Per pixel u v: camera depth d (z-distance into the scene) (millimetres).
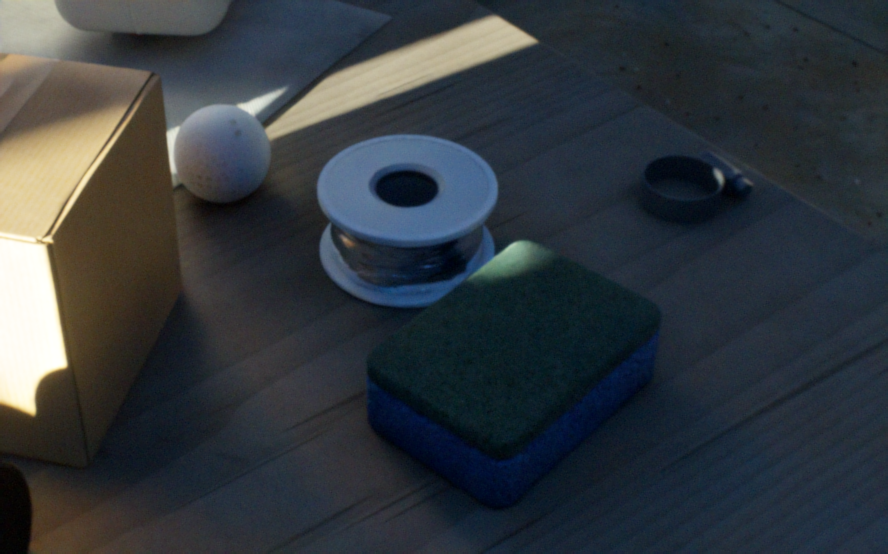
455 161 592
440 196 573
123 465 514
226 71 724
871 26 2361
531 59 718
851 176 2037
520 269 538
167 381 547
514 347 504
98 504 499
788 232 596
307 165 656
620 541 472
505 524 481
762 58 2303
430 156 596
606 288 526
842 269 575
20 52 754
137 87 522
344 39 743
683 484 490
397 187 597
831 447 500
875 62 2272
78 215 471
